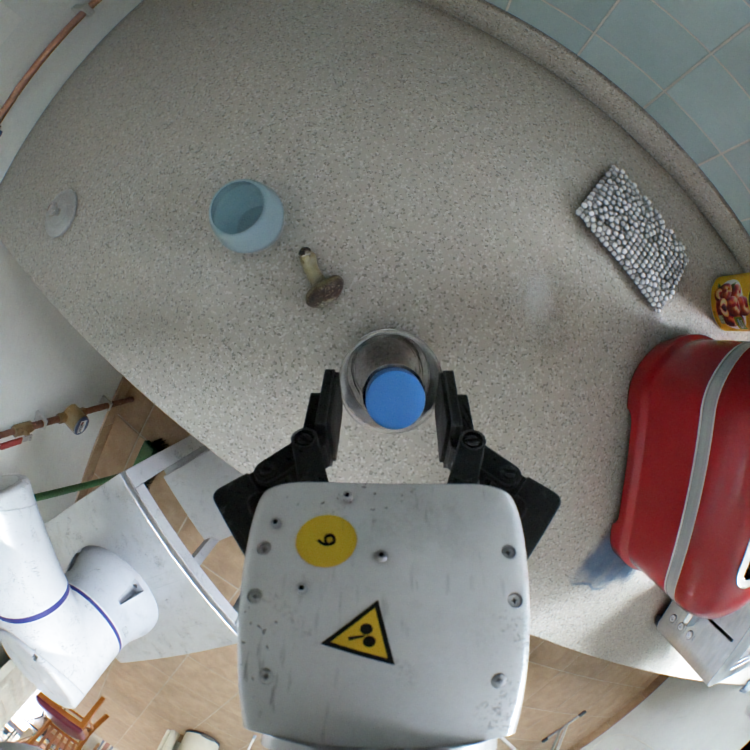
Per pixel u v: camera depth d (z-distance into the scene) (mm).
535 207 354
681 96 227
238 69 344
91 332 371
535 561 384
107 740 1579
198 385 373
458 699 76
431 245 360
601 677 1392
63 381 869
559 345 365
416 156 352
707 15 101
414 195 356
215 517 1062
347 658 87
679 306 359
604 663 1381
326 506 131
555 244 357
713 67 154
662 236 337
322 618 97
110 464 1317
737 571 184
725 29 97
